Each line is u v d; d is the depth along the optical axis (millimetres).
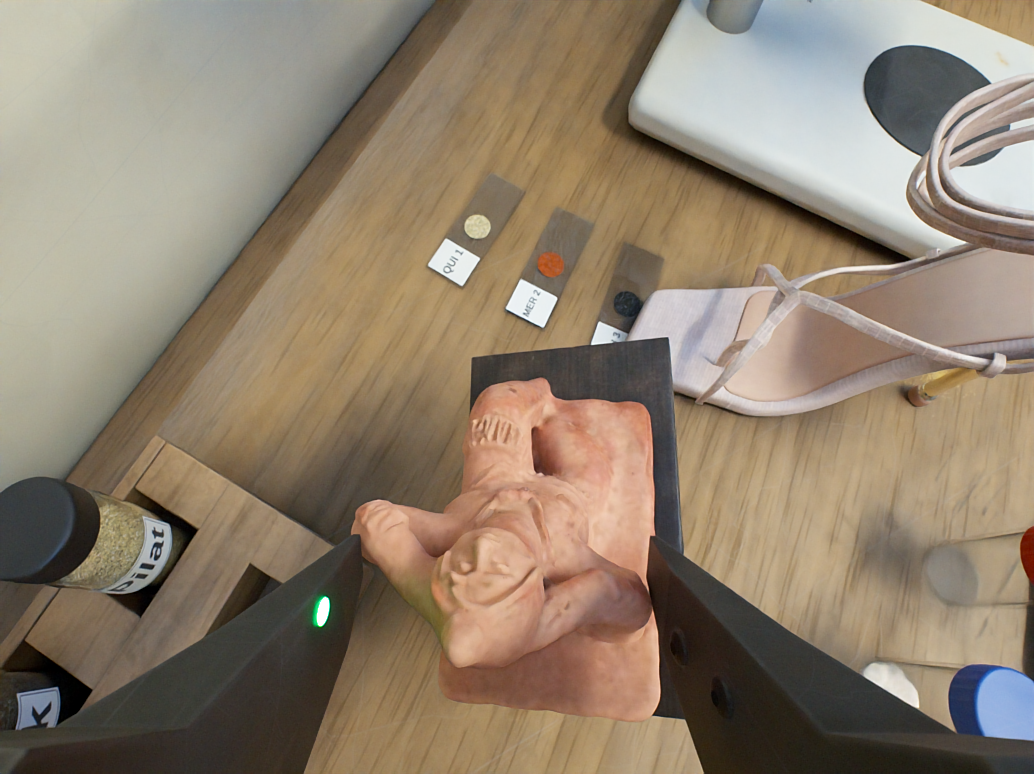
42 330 226
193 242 283
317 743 230
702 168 351
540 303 308
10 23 174
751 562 266
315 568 105
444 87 363
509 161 344
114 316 256
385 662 242
